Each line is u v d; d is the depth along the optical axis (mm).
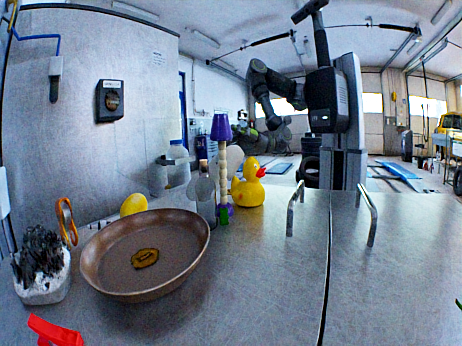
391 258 130
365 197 213
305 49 5143
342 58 595
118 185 625
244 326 120
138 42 657
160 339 103
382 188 2311
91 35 444
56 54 297
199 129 5806
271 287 159
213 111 6719
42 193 316
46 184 334
